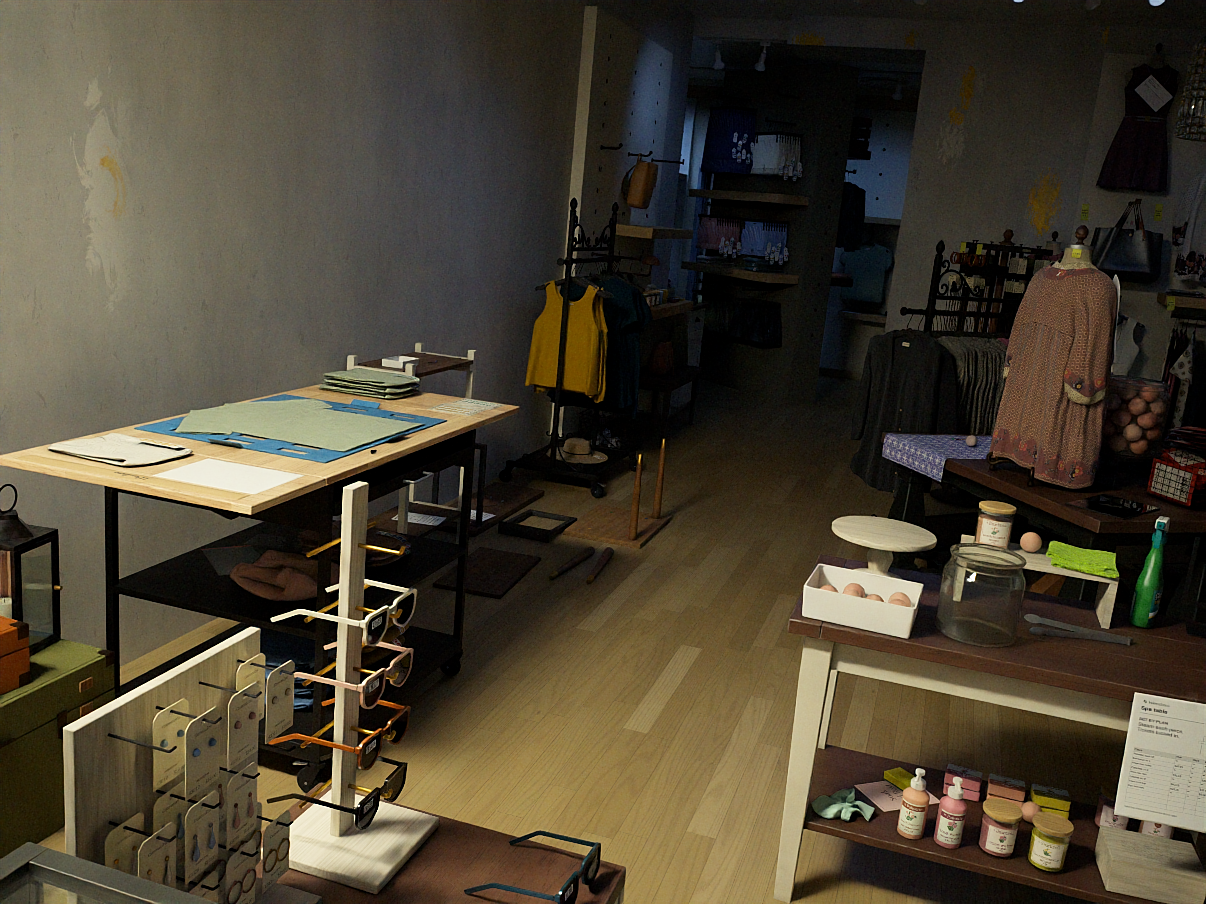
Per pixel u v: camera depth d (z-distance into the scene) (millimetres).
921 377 5136
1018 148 8158
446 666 3707
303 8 3956
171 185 3450
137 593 2984
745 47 9363
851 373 11997
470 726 3389
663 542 5456
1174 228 7860
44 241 3010
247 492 2501
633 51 7339
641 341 8635
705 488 6613
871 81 10582
